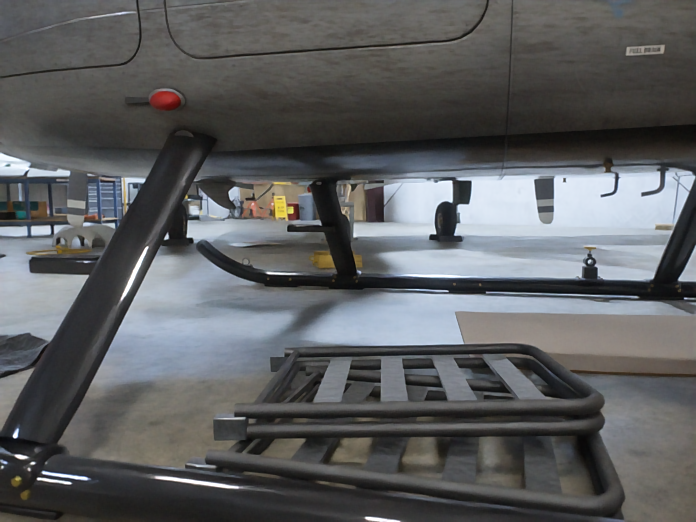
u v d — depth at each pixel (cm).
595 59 99.9
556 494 73.6
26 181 706.3
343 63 109.5
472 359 133.6
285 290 280.4
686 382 136.0
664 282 246.0
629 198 888.7
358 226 990.5
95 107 127.4
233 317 215.5
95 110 128.0
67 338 92.5
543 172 137.2
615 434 106.1
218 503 70.5
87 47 120.6
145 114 125.6
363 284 279.5
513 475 90.5
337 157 128.5
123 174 158.9
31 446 81.2
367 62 108.4
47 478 76.6
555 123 109.7
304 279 286.1
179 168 119.2
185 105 121.7
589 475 90.3
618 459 95.9
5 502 78.7
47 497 76.0
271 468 83.4
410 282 273.4
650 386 133.3
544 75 103.1
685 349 163.0
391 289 281.8
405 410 88.4
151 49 117.1
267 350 167.4
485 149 119.6
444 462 95.1
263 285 297.6
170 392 130.9
